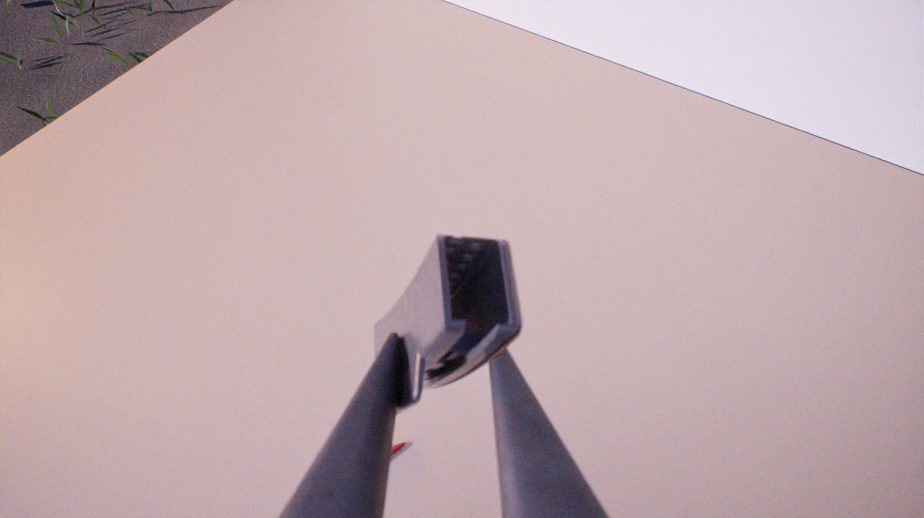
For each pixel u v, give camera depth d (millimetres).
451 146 638
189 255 559
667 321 500
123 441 452
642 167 610
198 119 679
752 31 582
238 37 777
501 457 129
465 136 647
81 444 451
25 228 586
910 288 512
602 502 415
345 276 539
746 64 614
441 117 668
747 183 592
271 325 510
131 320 517
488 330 154
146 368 489
